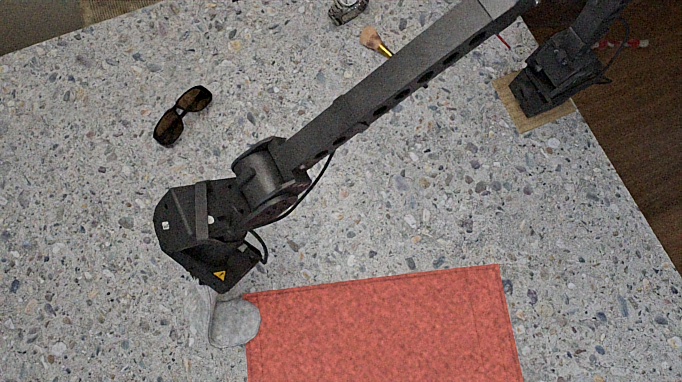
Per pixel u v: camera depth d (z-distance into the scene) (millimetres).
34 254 710
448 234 717
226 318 672
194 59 809
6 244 715
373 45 787
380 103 346
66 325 679
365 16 834
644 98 1644
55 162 754
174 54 812
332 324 674
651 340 670
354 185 741
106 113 779
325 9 838
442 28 318
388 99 345
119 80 798
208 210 410
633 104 1637
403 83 335
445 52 317
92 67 805
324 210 729
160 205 409
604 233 716
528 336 673
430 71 353
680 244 1491
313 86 793
